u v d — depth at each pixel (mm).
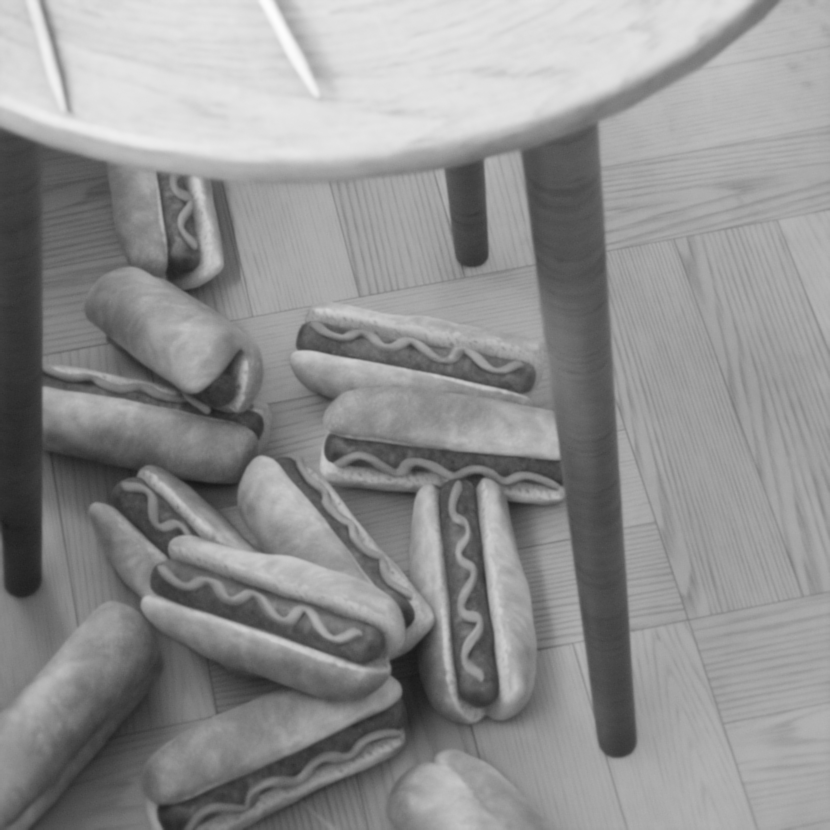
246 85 877
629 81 876
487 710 1371
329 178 867
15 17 898
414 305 1549
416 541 1412
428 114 867
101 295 1482
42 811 1331
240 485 1423
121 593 1432
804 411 1496
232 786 1303
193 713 1386
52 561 1446
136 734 1379
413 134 862
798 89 1647
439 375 1464
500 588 1378
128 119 869
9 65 885
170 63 884
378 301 1552
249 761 1300
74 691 1323
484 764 1321
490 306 1547
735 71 1657
